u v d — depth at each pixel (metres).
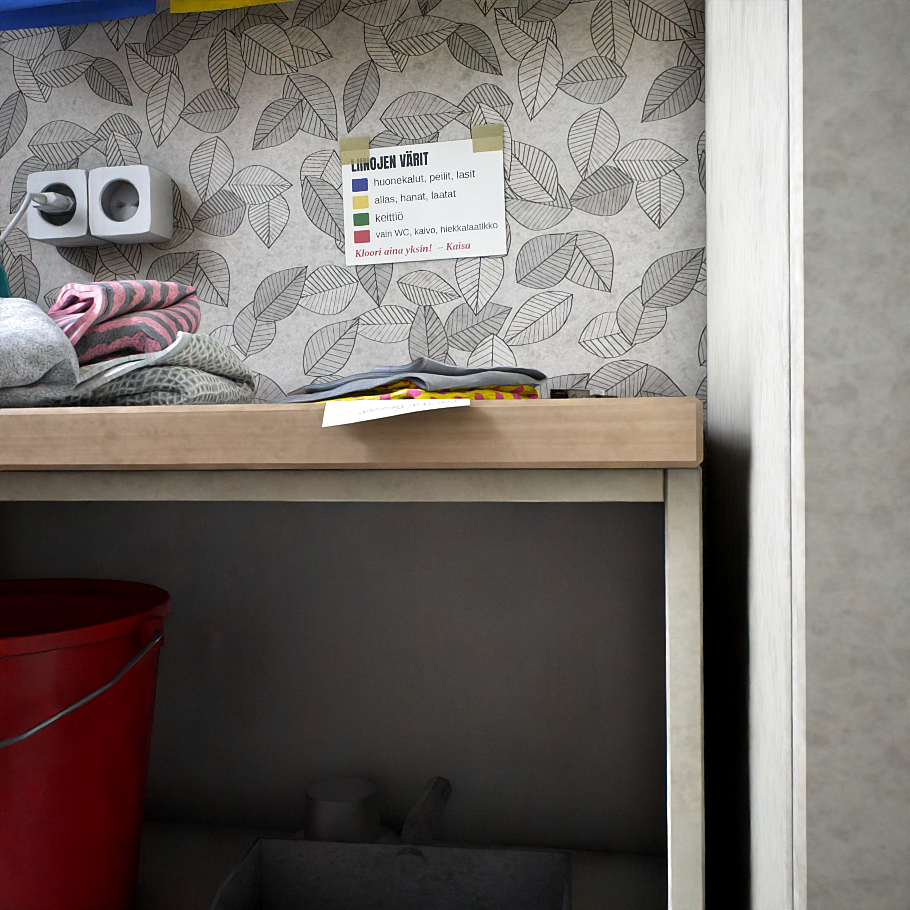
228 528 0.964
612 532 0.892
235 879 0.728
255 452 0.465
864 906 0.291
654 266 0.885
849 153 0.287
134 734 0.725
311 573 0.949
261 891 0.781
